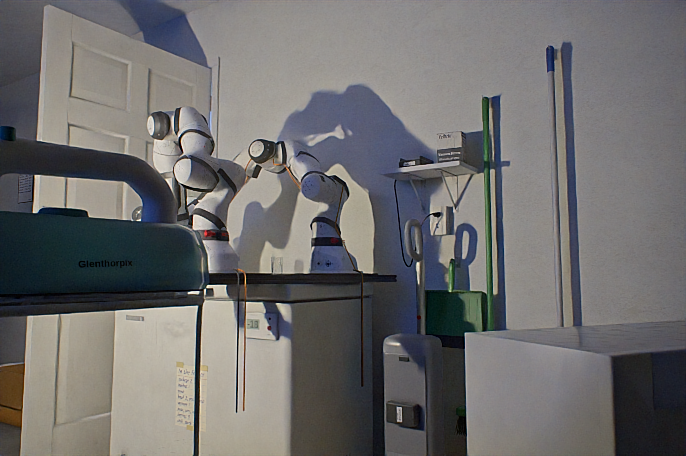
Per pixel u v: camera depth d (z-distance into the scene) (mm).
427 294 2204
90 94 2479
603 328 1214
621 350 866
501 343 1027
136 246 503
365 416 2177
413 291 2275
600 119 1921
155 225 537
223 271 1656
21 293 427
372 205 2420
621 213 1861
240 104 2936
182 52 3244
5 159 441
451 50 2264
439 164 2037
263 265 2754
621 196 1865
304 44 2715
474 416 1088
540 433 932
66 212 478
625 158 1867
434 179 2262
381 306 2355
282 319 1836
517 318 2028
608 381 815
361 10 2537
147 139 2709
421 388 1891
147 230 521
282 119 2758
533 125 2051
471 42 2217
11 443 2838
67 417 2316
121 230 500
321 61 2646
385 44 2448
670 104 1804
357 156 2486
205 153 1778
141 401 2215
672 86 1805
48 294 441
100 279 471
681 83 1791
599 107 1926
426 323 2173
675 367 873
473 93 2195
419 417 1888
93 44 2497
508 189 2085
